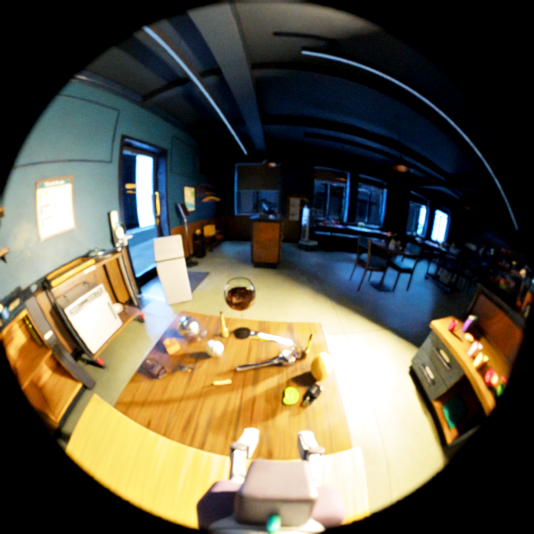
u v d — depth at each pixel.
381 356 1.034
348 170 3.825
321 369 0.322
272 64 0.716
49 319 0.416
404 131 1.329
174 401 0.252
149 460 0.082
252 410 0.263
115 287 1.374
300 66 0.699
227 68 0.654
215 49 0.353
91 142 0.577
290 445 0.178
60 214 0.532
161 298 1.864
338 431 0.191
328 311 1.740
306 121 2.128
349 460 0.110
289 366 0.385
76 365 0.427
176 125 1.846
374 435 0.421
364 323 1.488
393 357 0.984
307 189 4.243
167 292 1.679
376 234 4.396
